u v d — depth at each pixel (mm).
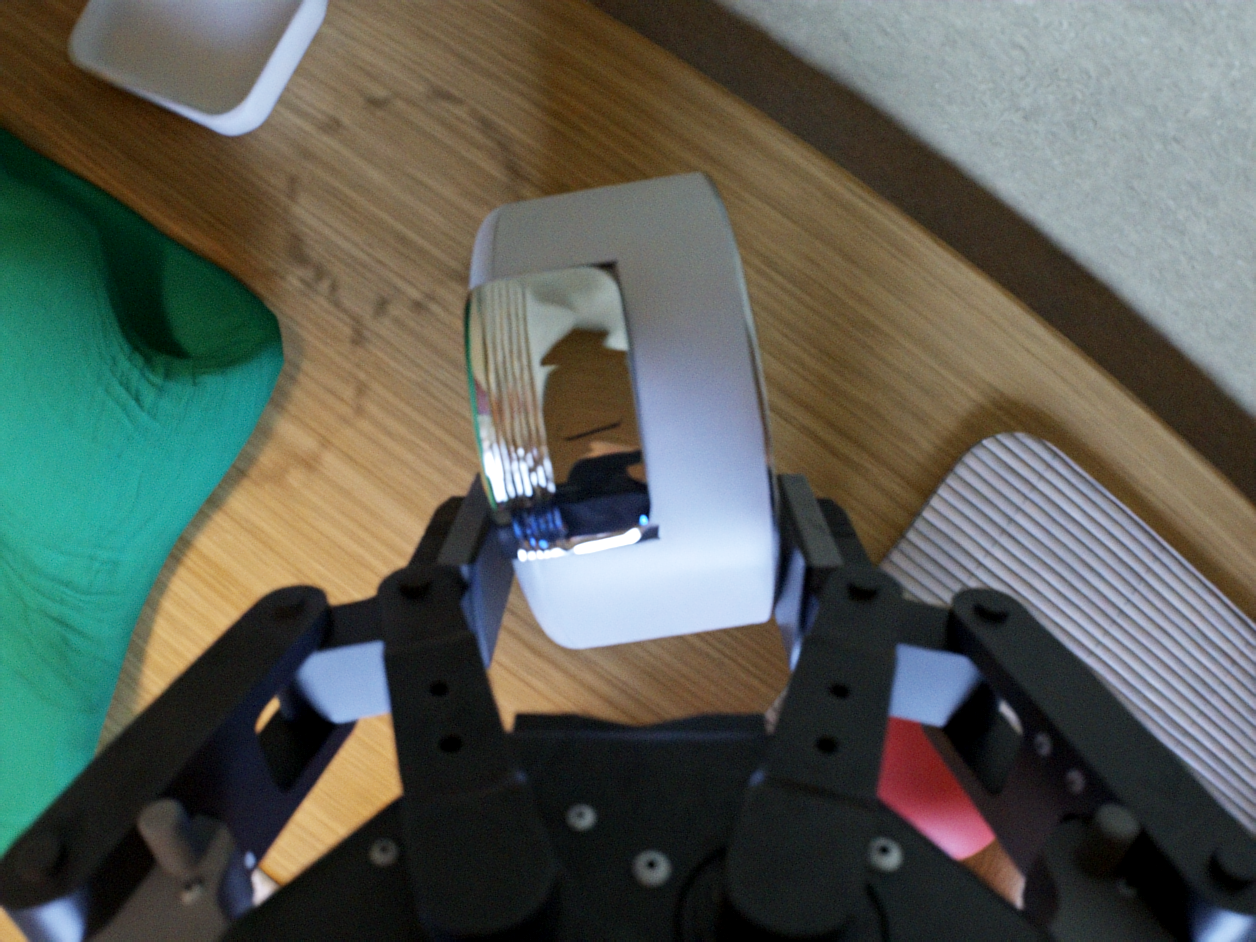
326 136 216
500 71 214
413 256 217
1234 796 216
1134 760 78
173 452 190
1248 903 60
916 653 106
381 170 216
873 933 62
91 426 175
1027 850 89
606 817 75
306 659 100
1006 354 214
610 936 63
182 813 72
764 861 61
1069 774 81
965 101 194
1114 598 213
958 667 104
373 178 216
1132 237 196
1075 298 248
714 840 72
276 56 202
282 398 221
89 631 199
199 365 191
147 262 203
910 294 214
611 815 75
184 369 189
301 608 104
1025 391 215
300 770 101
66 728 190
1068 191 198
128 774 75
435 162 216
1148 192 174
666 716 223
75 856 65
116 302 179
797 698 82
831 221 214
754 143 213
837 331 215
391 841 71
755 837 63
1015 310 214
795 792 68
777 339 216
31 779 191
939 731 110
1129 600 213
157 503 195
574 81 213
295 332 220
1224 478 215
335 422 221
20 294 166
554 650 223
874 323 215
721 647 221
